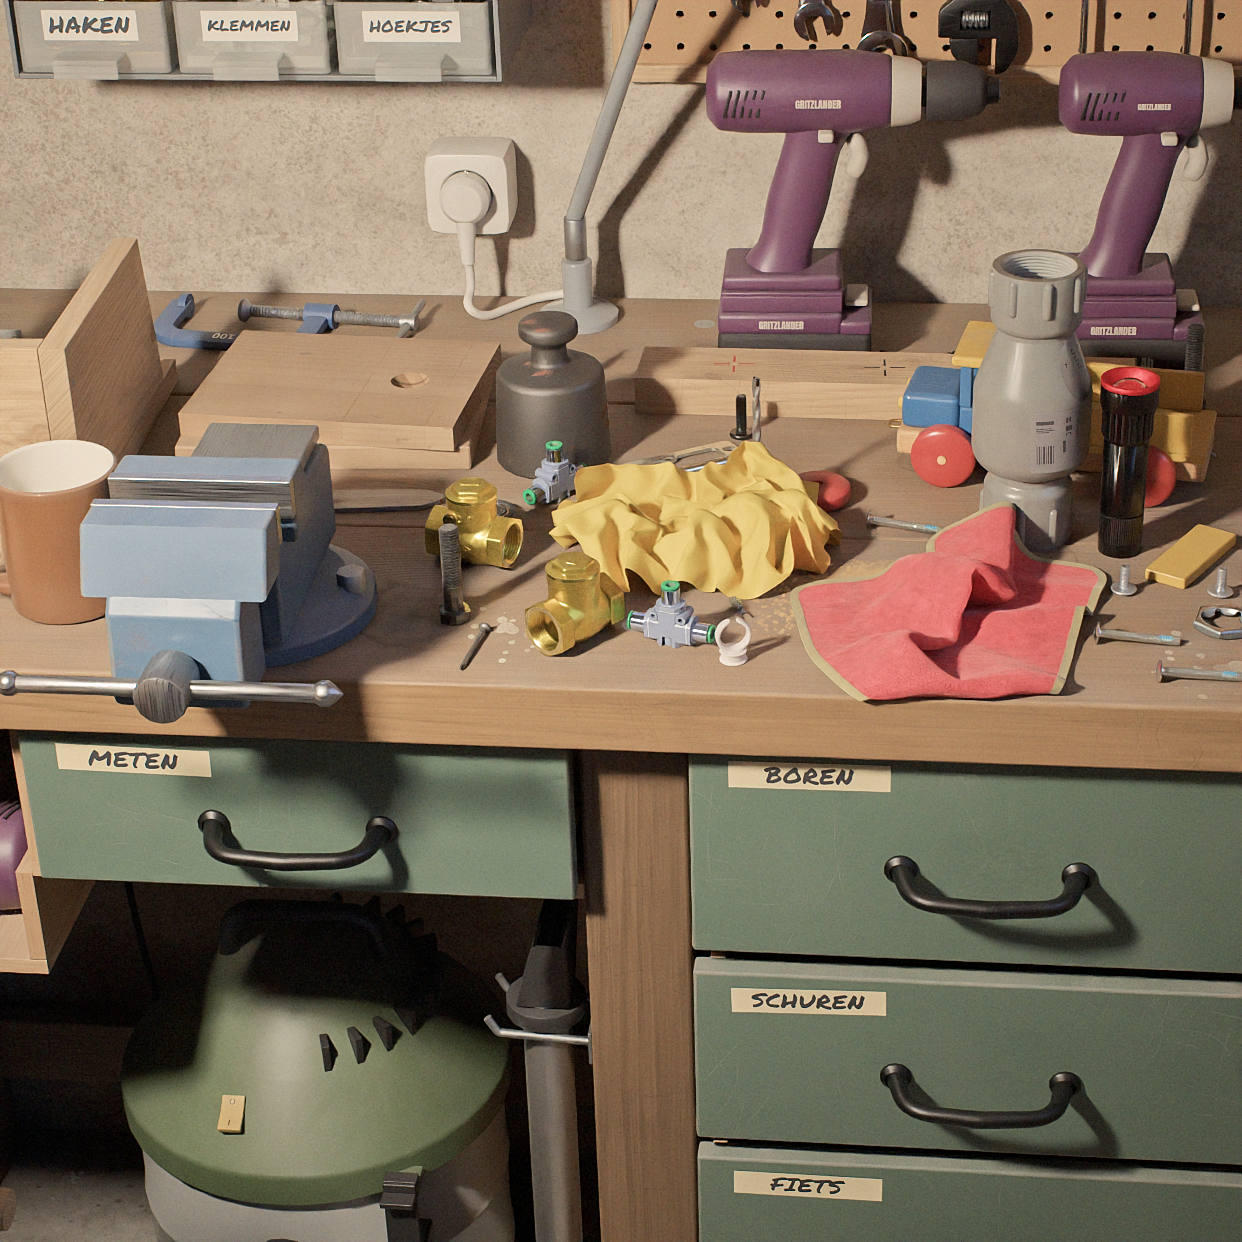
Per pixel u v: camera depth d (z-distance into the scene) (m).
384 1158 2.063
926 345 2.050
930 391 1.830
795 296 1.992
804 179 1.964
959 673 1.597
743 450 1.787
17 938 1.852
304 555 1.670
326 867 1.675
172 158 2.144
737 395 1.904
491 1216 2.201
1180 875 1.657
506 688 1.621
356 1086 2.069
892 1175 1.800
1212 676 1.596
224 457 1.597
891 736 1.606
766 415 1.946
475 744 1.643
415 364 1.958
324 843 1.720
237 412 1.894
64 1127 2.662
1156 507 1.802
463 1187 2.144
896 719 1.600
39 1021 2.541
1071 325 1.680
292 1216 2.080
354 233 2.158
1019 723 1.592
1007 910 1.631
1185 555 1.723
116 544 1.525
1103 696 1.588
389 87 2.094
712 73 1.932
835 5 1.997
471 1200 2.161
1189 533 1.749
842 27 2.004
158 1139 2.093
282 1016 2.076
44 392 1.759
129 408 1.900
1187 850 1.648
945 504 1.815
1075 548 1.753
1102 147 2.052
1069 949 1.694
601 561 1.714
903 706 1.595
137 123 2.133
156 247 2.184
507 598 1.716
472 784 1.684
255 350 1.990
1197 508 1.798
